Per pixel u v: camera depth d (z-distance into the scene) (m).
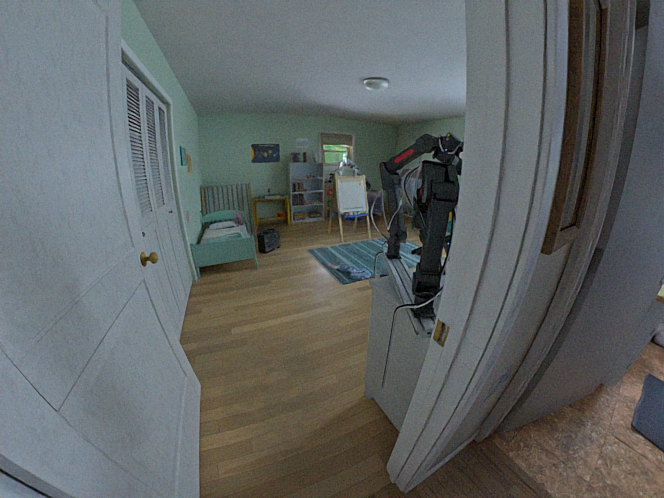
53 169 0.330
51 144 0.318
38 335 0.257
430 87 2.606
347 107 3.972
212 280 2.507
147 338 0.711
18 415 0.175
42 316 0.276
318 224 4.971
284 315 1.966
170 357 0.877
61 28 0.279
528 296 0.405
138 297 0.717
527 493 0.594
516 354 0.566
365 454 0.877
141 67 0.998
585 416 0.844
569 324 0.621
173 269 1.769
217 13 1.056
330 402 1.170
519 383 0.692
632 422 0.710
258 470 0.772
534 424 0.891
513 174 0.282
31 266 0.266
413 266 2.959
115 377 0.454
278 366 1.414
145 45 1.027
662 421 0.648
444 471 0.763
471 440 0.864
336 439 0.954
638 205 0.462
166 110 1.768
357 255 3.309
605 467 0.581
